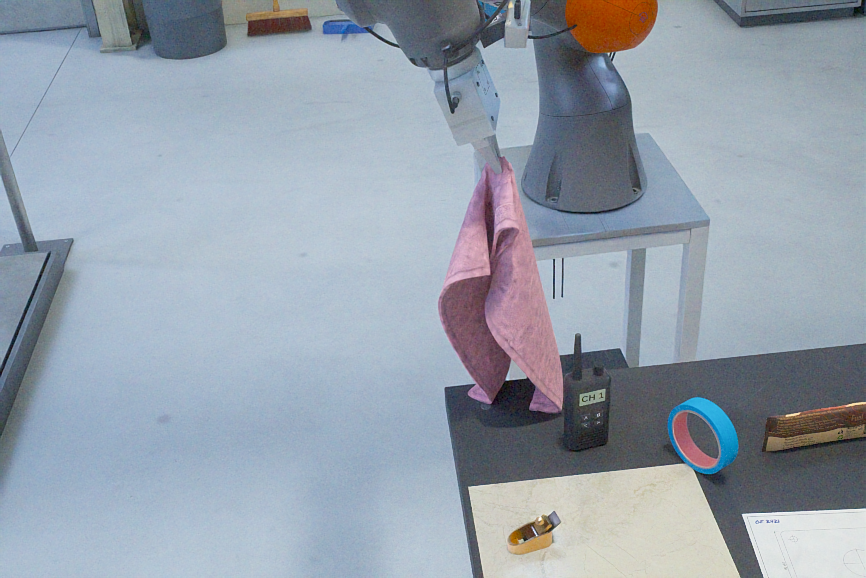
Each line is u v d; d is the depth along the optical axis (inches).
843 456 54.17
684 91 172.64
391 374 114.25
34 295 126.03
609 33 68.43
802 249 130.34
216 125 172.43
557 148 75.41
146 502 99.99
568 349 116.10
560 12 67.09
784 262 128.13
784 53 183.69
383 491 99.33
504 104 172.58
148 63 198.23
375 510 97.31
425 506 97.36
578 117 73.68
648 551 49.59
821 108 164.07
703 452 55.04
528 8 48.13
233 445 106.07
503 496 53.17
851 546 49.14
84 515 99.03
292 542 94.60
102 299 130.33
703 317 119.61
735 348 114.47
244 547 94.44
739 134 158.17
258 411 110.33
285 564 92.48
